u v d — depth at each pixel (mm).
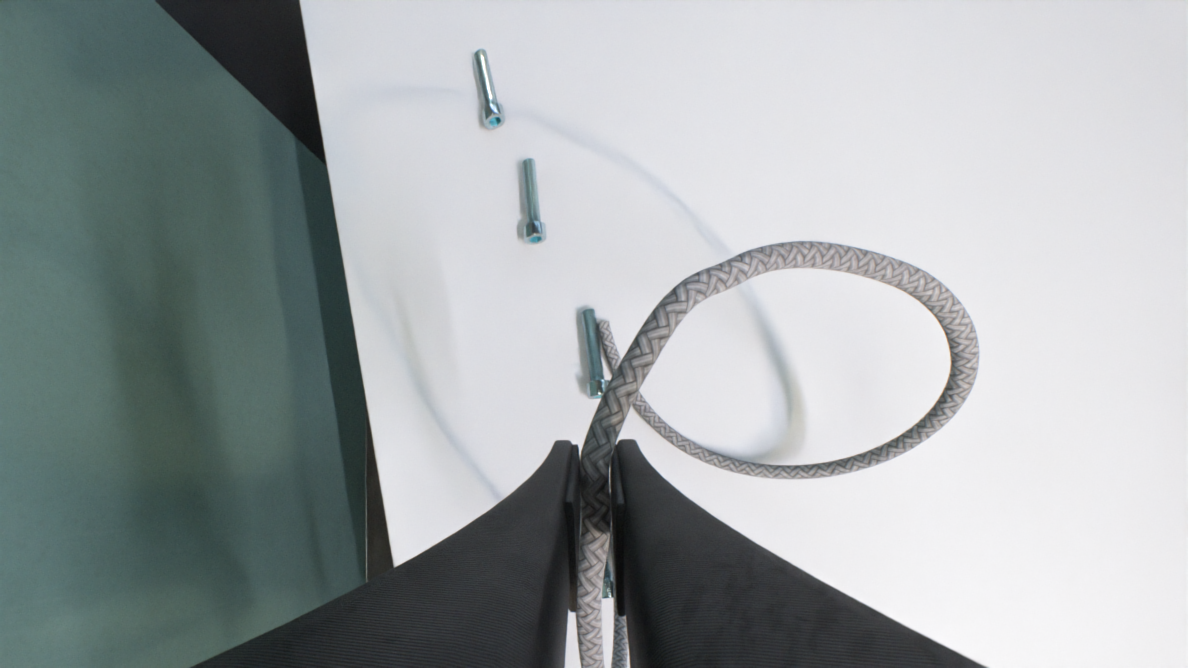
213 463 606
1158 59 157
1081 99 163
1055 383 161
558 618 53
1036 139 167
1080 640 156
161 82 559
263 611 676
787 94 194
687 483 198
